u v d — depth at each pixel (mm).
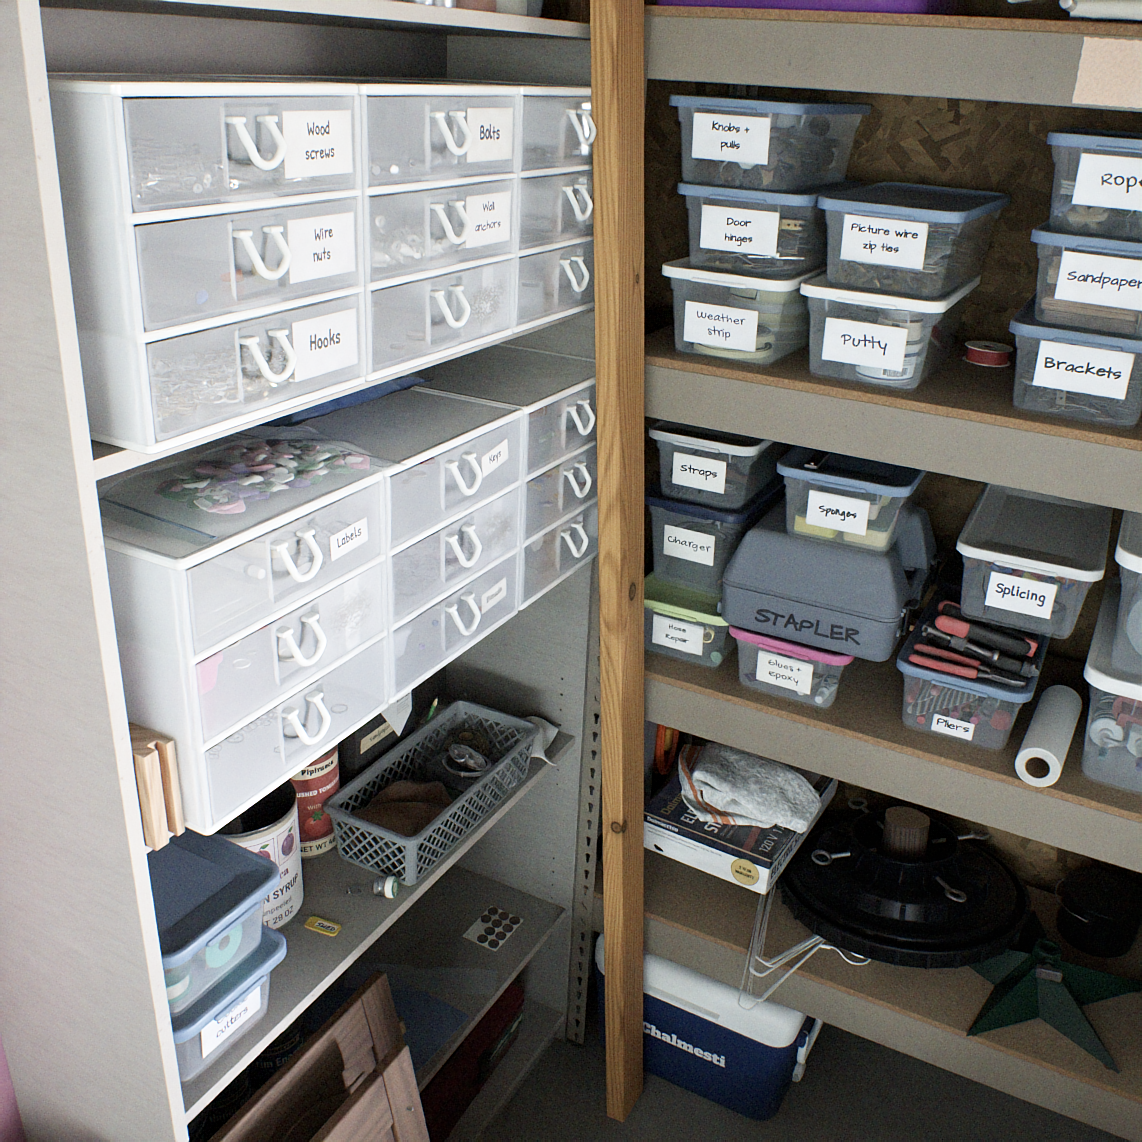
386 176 1197
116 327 935
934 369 1697
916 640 1815
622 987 2032
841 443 1629
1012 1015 1888
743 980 1957
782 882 2098
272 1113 1365
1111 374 1458
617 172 1516
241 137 965
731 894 2167
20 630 1044
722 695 1871
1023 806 1685
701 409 1714
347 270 1142
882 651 1728
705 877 2210
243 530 1073
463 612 1490
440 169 1247
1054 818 1668
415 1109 1451
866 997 1942
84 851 1124
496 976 2028
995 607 1727
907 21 1400
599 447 1672
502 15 1310
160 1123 1249
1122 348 1424
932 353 1629
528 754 1882
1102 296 1430
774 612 1787
